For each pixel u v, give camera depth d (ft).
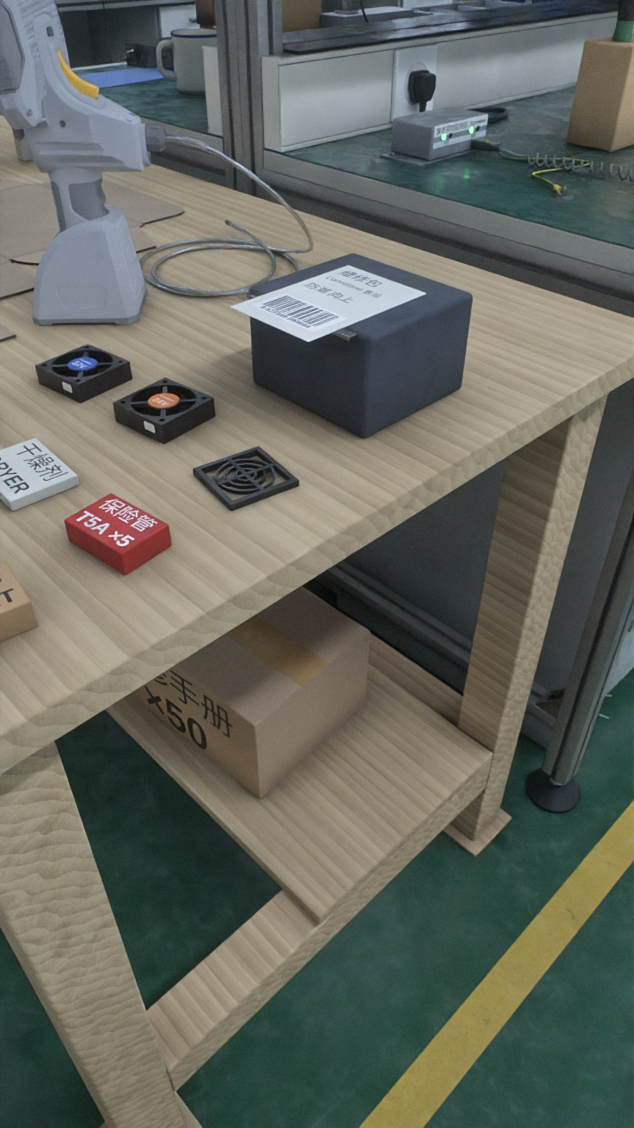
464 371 2.084
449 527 3.976
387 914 3.531
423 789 3.190
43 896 1.597
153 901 3.569
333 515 1.596
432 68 3.649
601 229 2.568
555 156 3.103
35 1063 3.070
